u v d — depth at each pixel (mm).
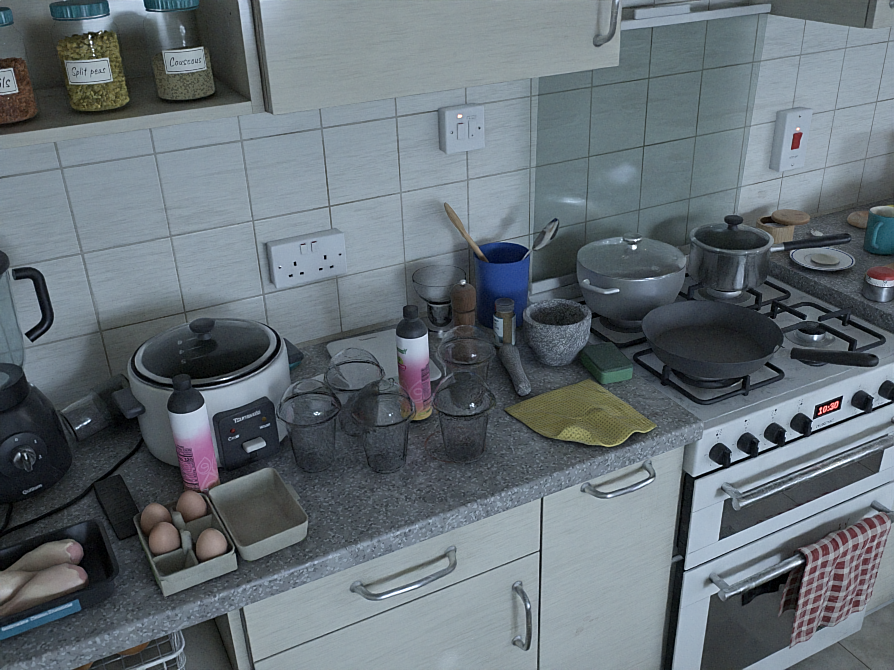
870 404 1676
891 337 1806
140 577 1201
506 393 1594
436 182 1773
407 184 1744
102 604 1158
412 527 1281
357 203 1711
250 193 1603
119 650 1130
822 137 2236
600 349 1663
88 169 1459
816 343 1788
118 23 1380
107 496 1321
